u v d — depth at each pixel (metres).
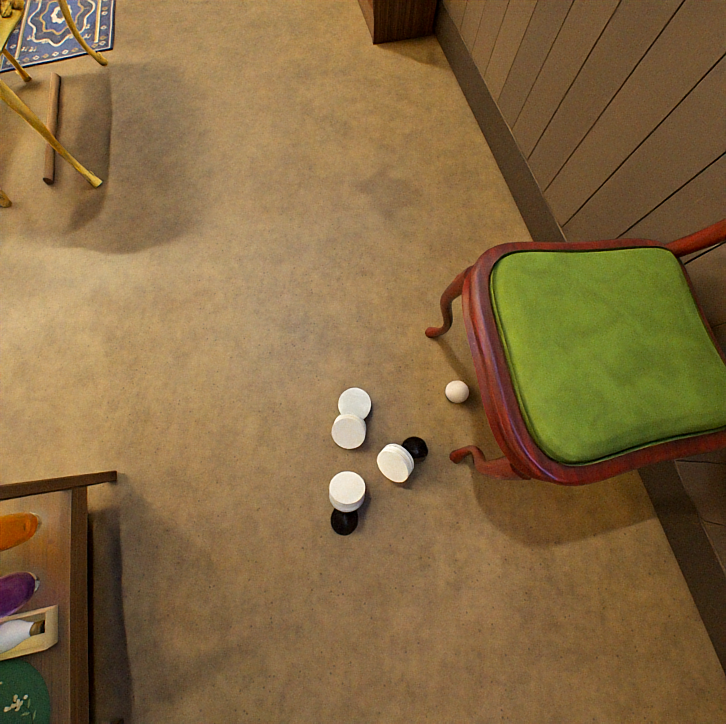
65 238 1.096
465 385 0.869
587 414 0.438
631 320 0.475
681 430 0.443
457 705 0.709
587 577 0.781
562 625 0.752
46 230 1.107
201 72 1.340
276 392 0.927
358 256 1.059
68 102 1.300
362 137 1.216
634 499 0.832
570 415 0.439
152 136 1.233
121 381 0.942
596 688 0.714
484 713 0.704
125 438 0.893
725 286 0.569
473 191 1.134
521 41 0.916
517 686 0.718
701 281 0.606
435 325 0.984
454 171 1.162
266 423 0.901
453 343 0.966
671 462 0.746
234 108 1.272
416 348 0.963
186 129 1.241
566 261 0.513
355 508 0.771
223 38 1.406
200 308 1.010
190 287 1.032
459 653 0.738
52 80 1.298
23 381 0.945
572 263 0.512
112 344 0.977
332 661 0.736
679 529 0.761
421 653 0.739
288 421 0.902
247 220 1.107
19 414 0.915
